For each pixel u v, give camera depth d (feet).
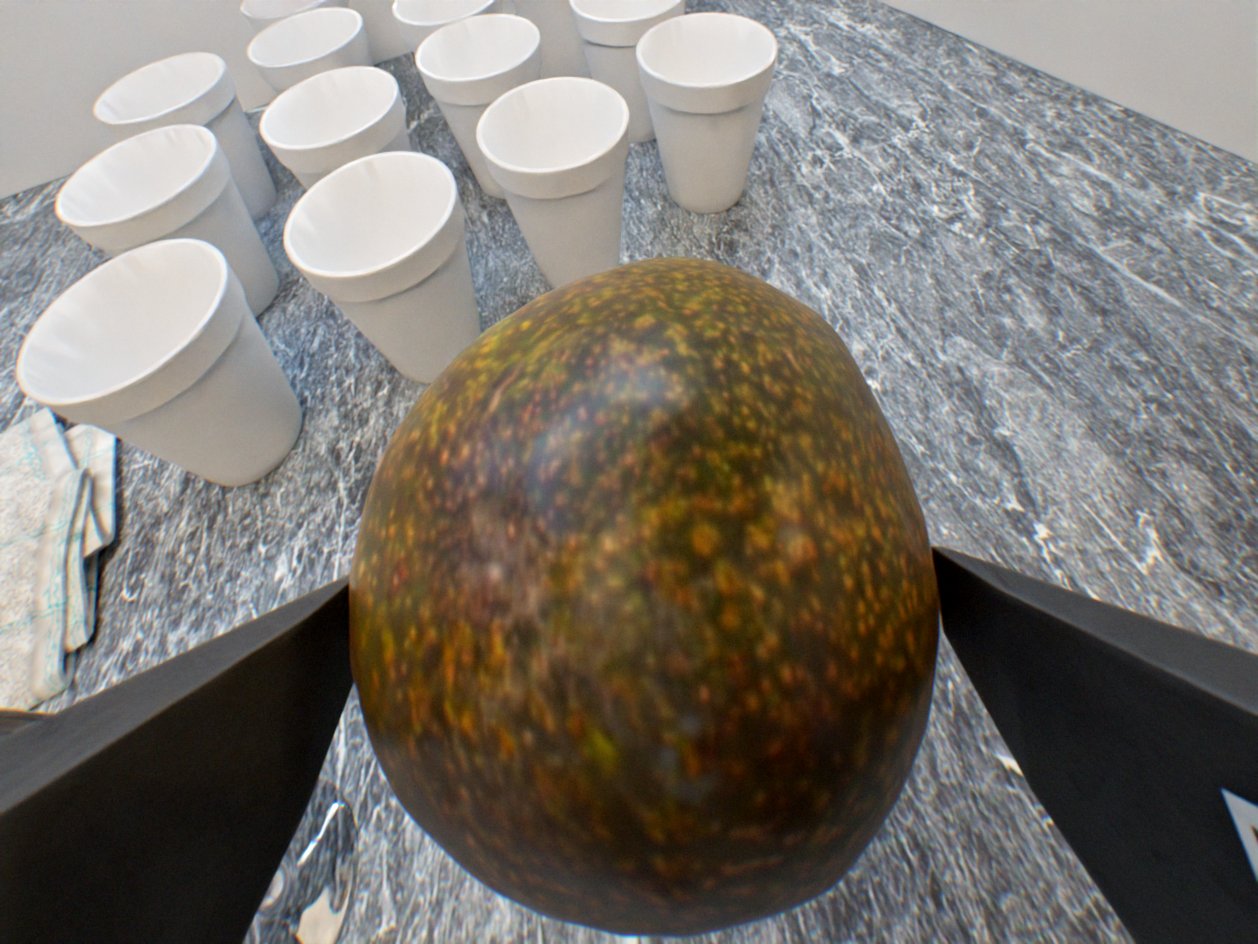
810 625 0.178
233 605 1.019
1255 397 1.064
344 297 1.009
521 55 1.610
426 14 1.830
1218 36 1.415
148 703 0.170
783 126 1.767
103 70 1.923
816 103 1.828
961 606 0.236
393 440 0.263
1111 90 1.660
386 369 1.323
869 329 1.252
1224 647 0.165
